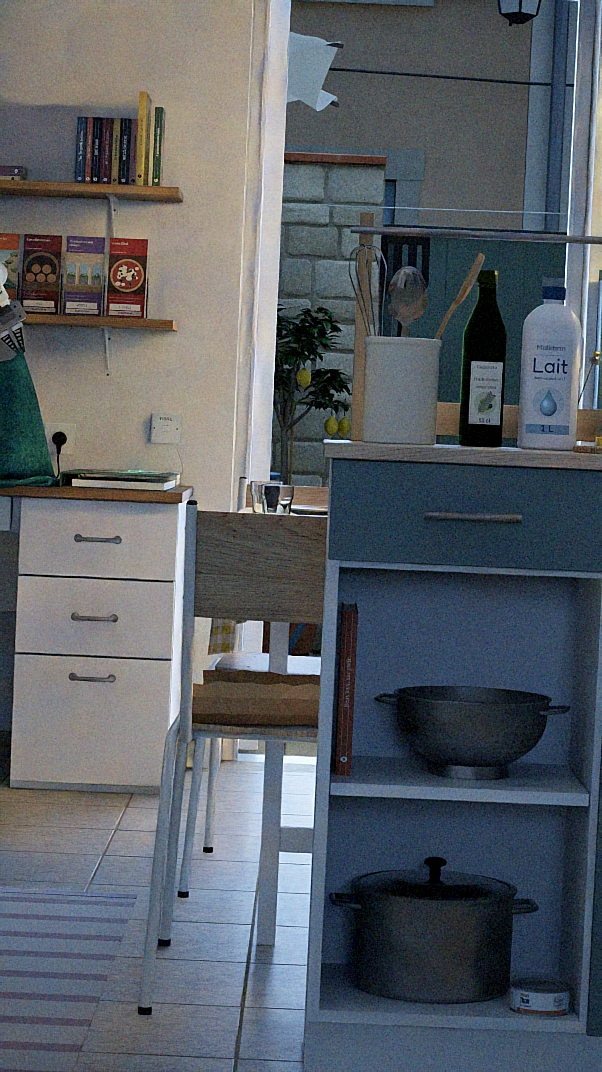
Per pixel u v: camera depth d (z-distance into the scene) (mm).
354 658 3759
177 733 4196
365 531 3641
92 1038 3908
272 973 4418
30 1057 3756
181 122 6818
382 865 4005
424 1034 3726
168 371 6851
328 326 9935
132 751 6364
